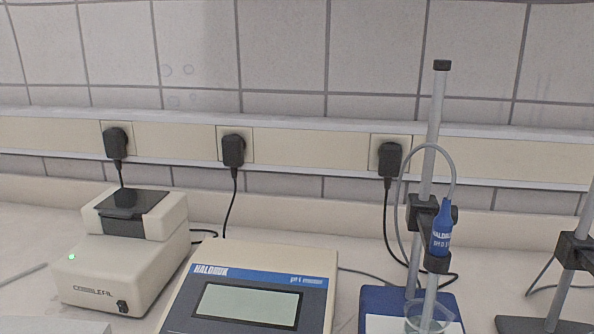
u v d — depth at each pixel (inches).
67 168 30.68
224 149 24.60
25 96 28.92
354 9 22.80
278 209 27.97
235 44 24.75
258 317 16.99
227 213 26.16
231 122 24.87
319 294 17.95
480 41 22.24
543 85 22.45
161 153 26.55
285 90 25.34
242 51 24.84
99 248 21.08
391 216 26.63
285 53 24.42
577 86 22.11
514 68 22.42
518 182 23.10
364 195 27.08
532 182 22.95
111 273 19.05
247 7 23.79
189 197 28.89
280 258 20.12
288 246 21.17
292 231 28.41
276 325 16.65
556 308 17.55
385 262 24.86
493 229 25.70
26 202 32.04
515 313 20.22
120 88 27.26
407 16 22.44
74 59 27.04
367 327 16.96
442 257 13.15
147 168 29.33
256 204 28.13
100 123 26.61
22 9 26.31
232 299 17.83
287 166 25.33
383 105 24.56
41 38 26.88
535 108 23.02
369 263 24.76
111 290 19.16
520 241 25.68
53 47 26.98
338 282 22.98
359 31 23.20
